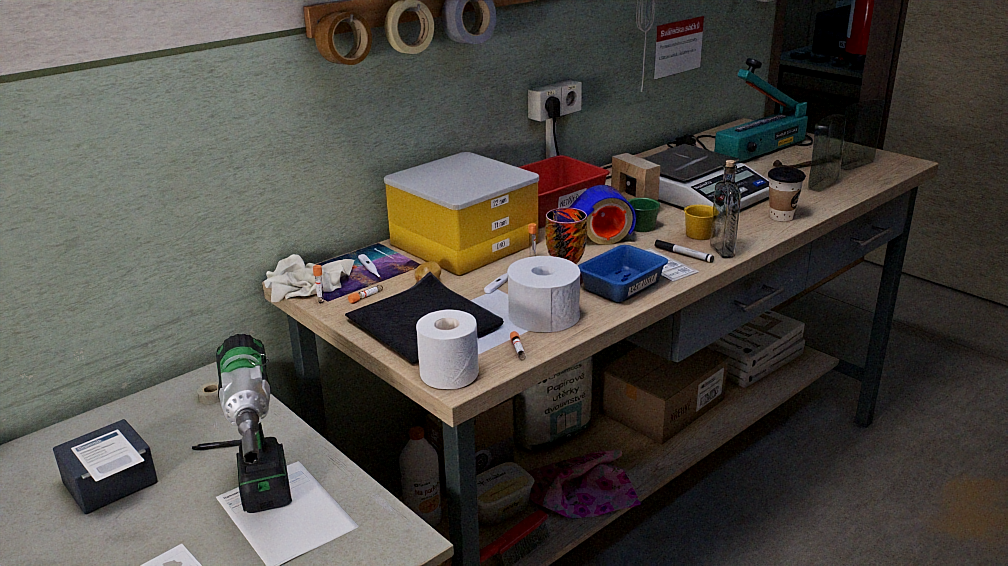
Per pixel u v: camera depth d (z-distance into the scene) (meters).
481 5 1.948
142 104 1.589
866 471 2.595
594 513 2.161
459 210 1.790
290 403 2.025
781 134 2.518
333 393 2.101
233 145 1.731
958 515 2.420
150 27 1.556
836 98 6.105
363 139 1.929
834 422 2.814
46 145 1.504
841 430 2.776
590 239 2.009
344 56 1.783
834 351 3.200
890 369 3.085
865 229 2.317
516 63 2.155
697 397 2.467
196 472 1.510
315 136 1.847
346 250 1.993
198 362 1.832
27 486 1.486
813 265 2.183
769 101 2.947
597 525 2.126
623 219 1.967
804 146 2.575
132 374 1.742
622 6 2.341
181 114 1.643
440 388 1.469
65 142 1.523
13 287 1.542
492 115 2.157
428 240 1.888
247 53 1.690
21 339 1.579
